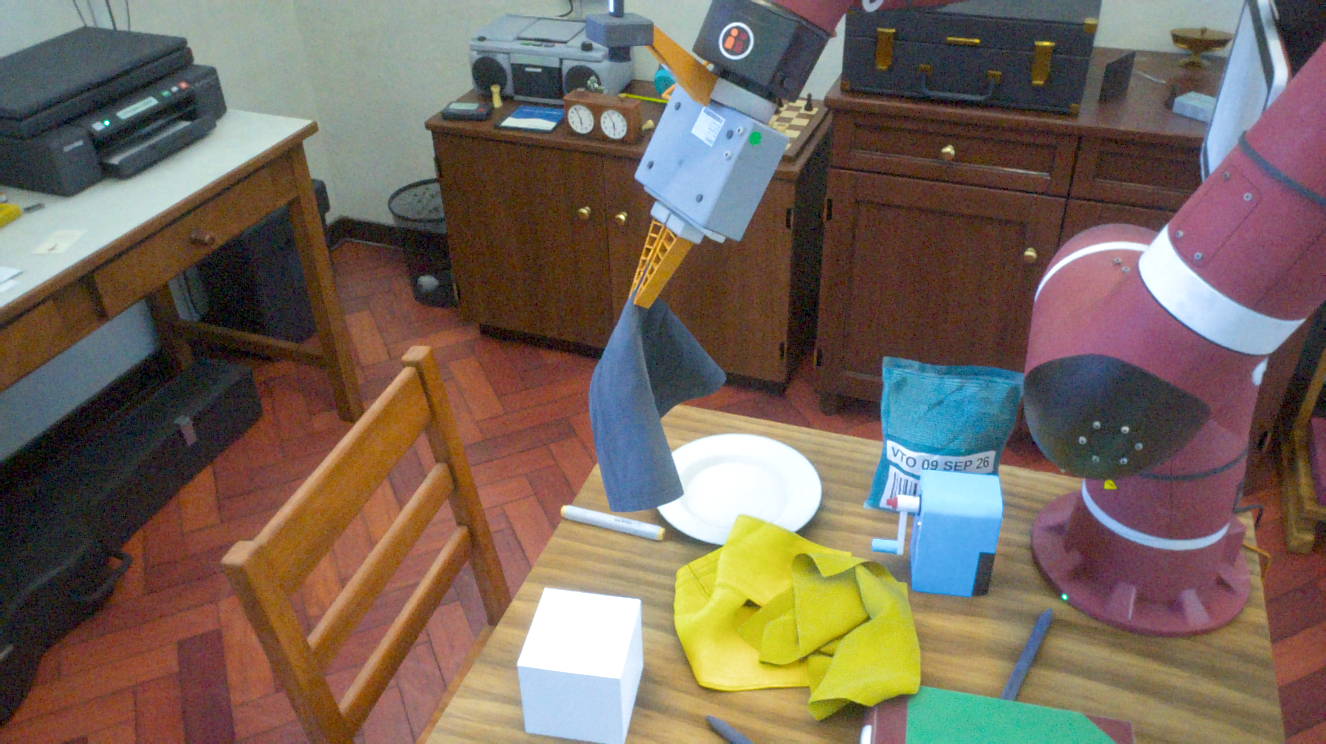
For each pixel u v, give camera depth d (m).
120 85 2.038
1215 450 0.973
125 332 2.630
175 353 2.687
